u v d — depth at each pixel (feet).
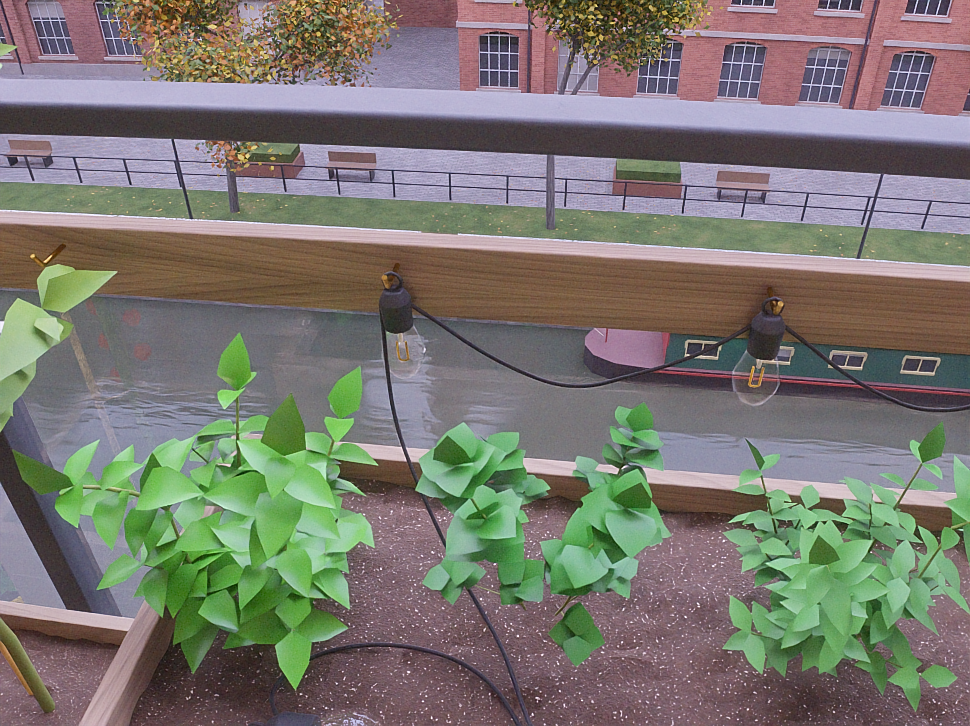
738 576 2.394
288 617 1.987
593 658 2.194
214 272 2.374
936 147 1.969
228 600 1.994
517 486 2.213
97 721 1.934
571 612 2.021
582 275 2.224
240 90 2.246
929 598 1.863
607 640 2.235
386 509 2.596
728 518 2.558
